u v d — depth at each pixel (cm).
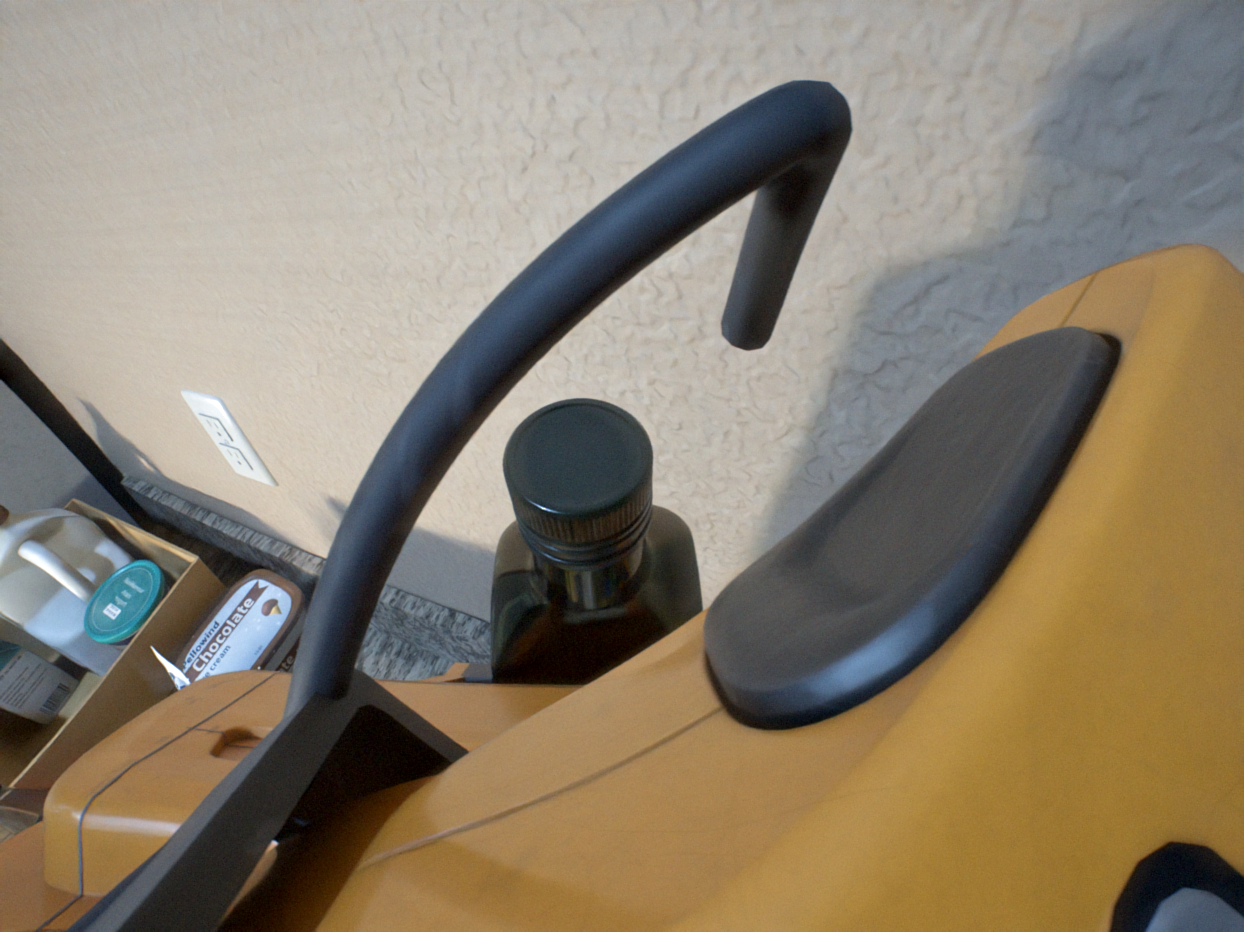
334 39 21.8
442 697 13.2
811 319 23.7
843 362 24.5
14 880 7.5
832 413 26.6
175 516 79.5
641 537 14.1
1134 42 13.1
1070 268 17.9
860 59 16.3
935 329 21.8
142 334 48.0
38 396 79.4
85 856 7.2
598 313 27.7
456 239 27.6
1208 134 13.7
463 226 26.9
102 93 28.6
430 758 5.4
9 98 31.9
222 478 64.6
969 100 15.8
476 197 25.5
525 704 13.0
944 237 19.2
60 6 25.3
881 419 25.7
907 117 17.0
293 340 38.7
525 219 25.4
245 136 27.3
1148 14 12.6
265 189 29.6
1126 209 15.8
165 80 26.3
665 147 20.9
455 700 13.0
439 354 34.0
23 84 30.5
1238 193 14.3
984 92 15.5
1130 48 13.2
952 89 15.8
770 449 29.5
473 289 29.5
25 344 64.8
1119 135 14.6
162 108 27.8
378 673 68.2
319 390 41.9
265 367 42.8
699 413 29.7
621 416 13.5
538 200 24.5
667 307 26.0
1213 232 15.1
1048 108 15.0
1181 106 13.6
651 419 31.3
